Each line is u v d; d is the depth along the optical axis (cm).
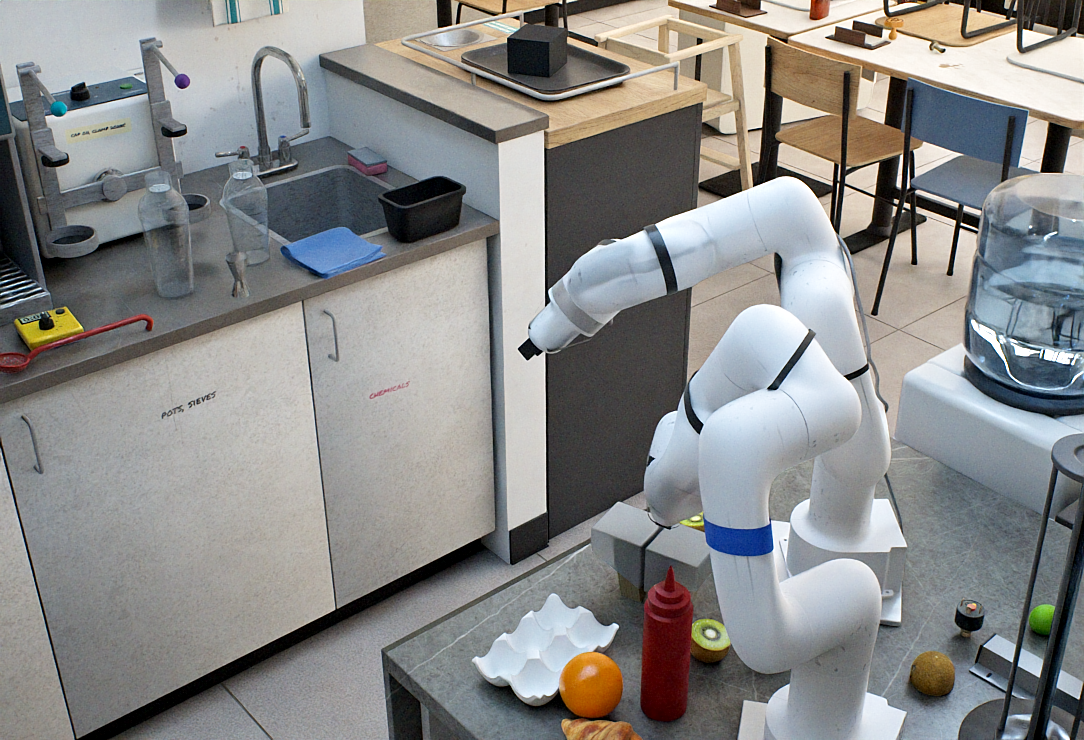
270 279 256.1
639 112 295.6
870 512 172.2
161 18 284.4
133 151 262.4
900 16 468.5
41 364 228.1
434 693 160.3
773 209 151.1
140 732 278.6
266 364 257.6
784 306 149.5
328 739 276.9
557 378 313.0
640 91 302.2
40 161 248.5
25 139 247.5
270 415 263.1
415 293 275.4
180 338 240.3
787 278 152.4
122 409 240.5
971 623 166.3
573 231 297.3
